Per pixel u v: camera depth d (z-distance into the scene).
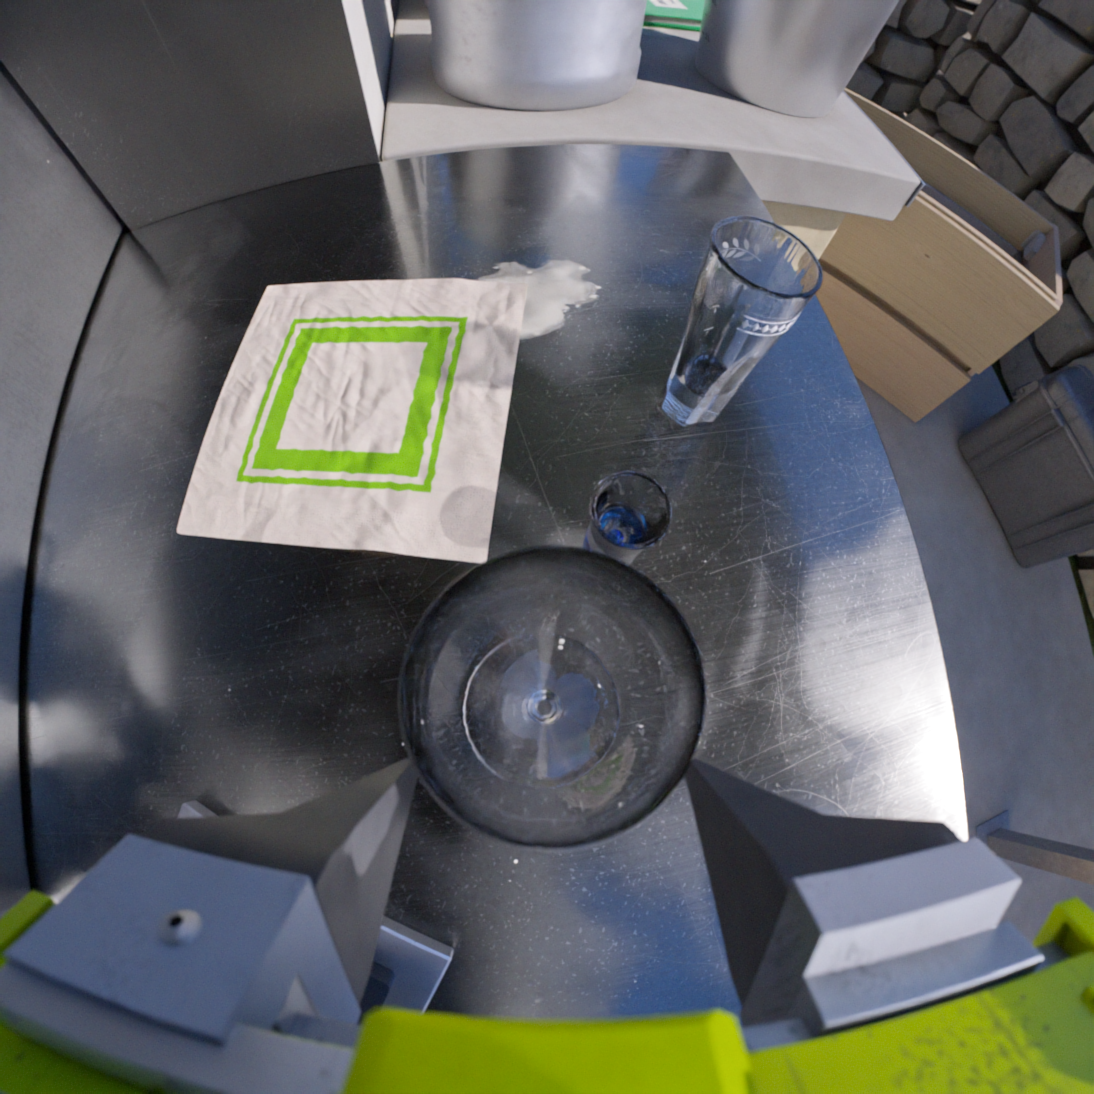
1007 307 0.795
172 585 0.289
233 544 0.298
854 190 0.486
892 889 0.053
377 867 0.089
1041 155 0.930
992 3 0.840
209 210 0.388
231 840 0.069
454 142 0.416
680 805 0.268
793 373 0.348
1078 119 0.787
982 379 1.335
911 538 0.317
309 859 0.067
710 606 0.299
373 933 0.081
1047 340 1.121
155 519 0.301
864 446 0.334
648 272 0.368
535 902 0.251
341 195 0.389
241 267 0.363
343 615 0.290
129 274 0.365
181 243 0.375
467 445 0.319
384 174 0.398
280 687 0.277
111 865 0.054
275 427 0.320
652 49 0.508
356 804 0.091
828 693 0.287
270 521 0.302
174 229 0.382
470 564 0.300
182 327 0.345
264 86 0.294
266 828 0.075
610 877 0.256
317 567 0.297
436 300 0.349
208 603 0.288
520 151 0.412
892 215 0.521
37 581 0.284
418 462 0.315
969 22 0.940
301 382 0.329
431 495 0.308
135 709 0.267
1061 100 0.802
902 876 0.055
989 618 1.108
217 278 0.360
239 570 0.294
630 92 0.461
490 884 0.253
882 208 0.511
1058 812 0.961
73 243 0.314
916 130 0.853
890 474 0.330
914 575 0.309
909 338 1.055
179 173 0.345
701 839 0.104
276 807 0.258
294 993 0.050
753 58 0.413
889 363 1.164
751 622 0.297
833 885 0.057
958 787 0.270
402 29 0.514
